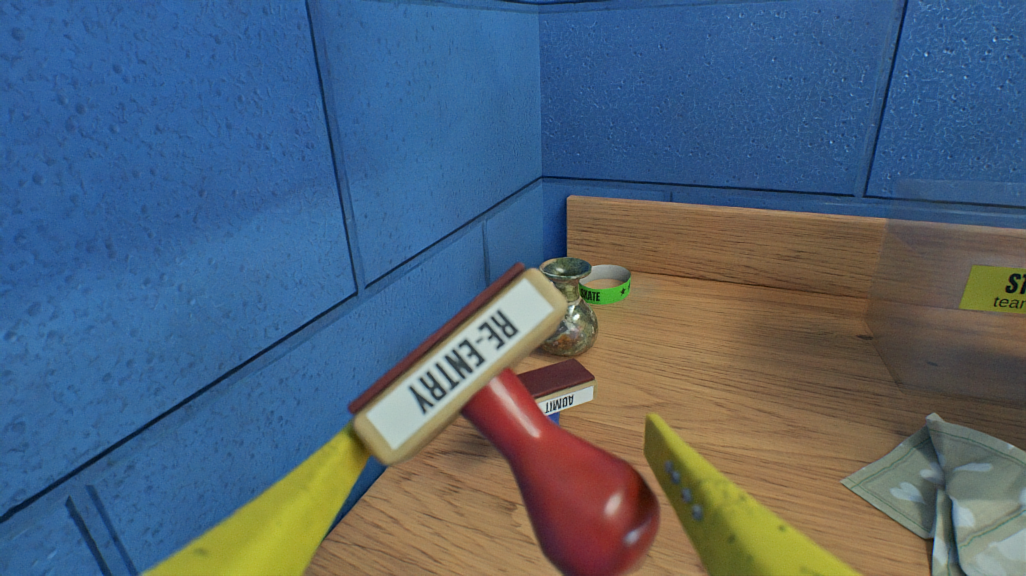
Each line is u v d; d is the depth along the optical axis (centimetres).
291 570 9.3
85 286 22.5
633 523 12.2
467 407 13.5
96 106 22.0
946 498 31.8
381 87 38.7
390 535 33.0
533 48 62.9
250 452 32.0
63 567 23.0
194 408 28.2
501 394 13.4
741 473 36.6
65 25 20.5
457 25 47.0
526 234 68.6
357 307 39.6
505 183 60.7
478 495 35.7
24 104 19.7
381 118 39.2
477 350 13.0
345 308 38.4
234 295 29.6
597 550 12.0
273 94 30.2
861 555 30.3
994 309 38.9
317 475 10.8
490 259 59.7
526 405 13.6
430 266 48.2
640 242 67.1
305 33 31.7
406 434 12.4
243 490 31.9
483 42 51.7
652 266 67.8
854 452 37.9
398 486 36.7
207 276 27.9
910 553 30.3
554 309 13.4
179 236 26.2
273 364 32.8
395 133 41.0
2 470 20.5
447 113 47.5
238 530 8.7
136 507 25.8
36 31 19.7
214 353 28.9
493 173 57.5
